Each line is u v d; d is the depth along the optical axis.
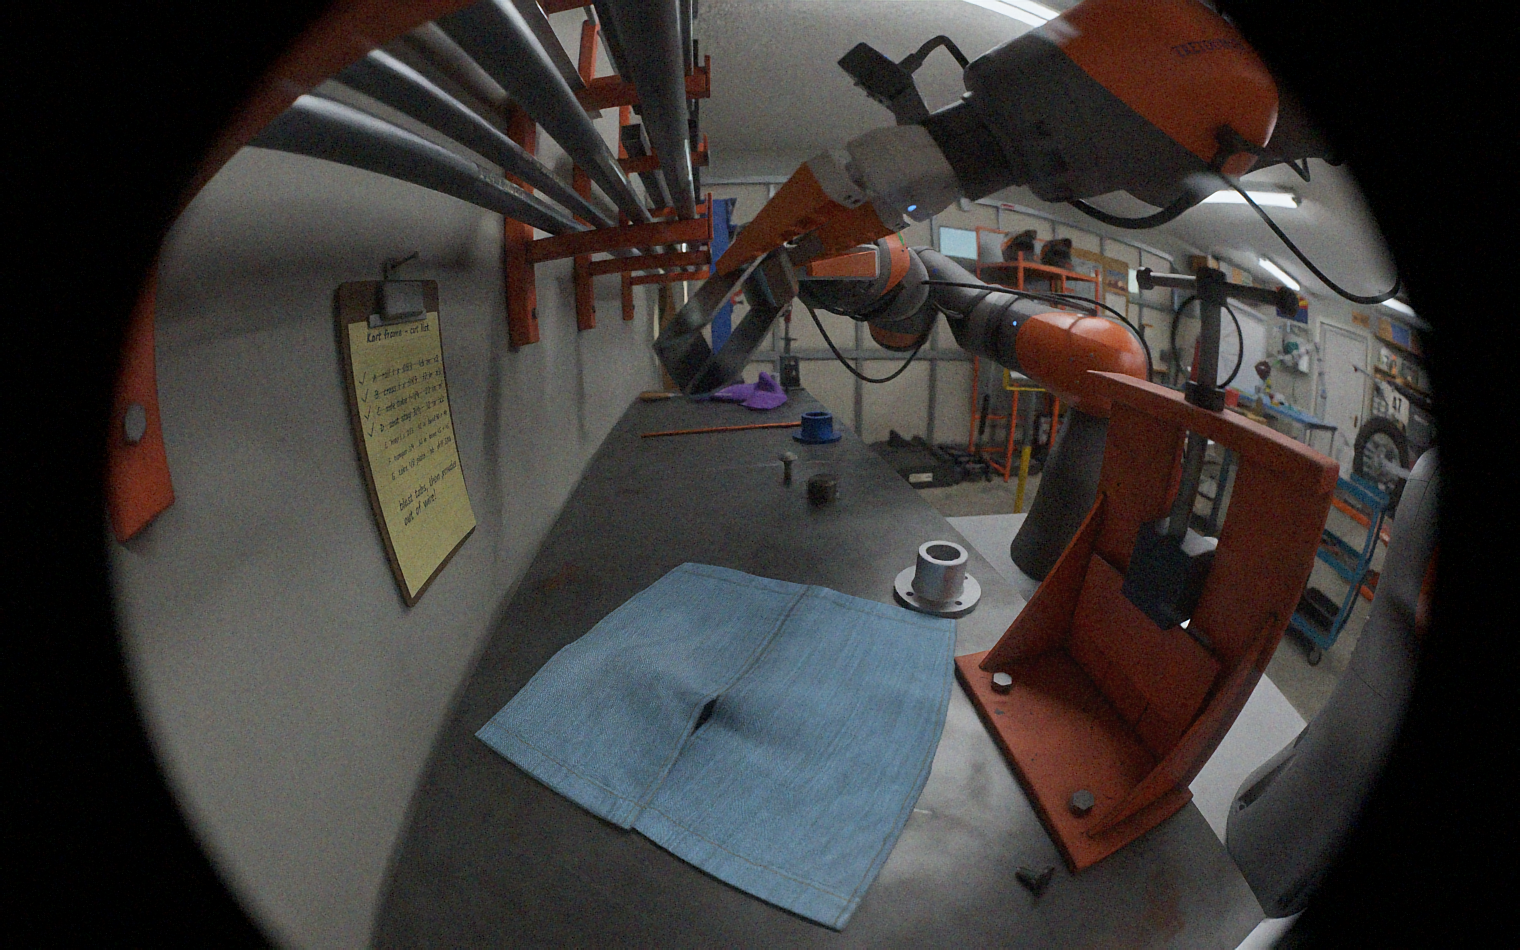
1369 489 0.864
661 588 0.509
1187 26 0.060
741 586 0.512
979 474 3.192
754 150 2.795
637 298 1.726
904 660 0.394
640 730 0.326
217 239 0.081
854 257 0.360
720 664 0.399
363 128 0.115
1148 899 0.146
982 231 3.074
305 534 0.196
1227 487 3.063
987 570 0.524
